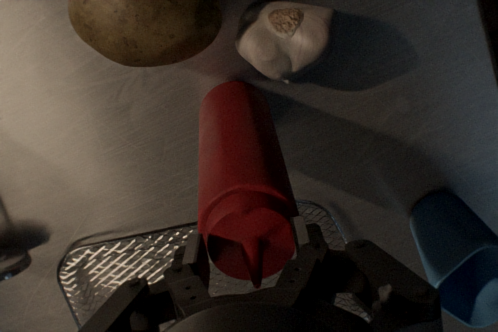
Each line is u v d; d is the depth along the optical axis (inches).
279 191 12.09
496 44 54.65
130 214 19.48
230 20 16.77
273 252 12.01
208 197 12.25
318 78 17.71
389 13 16.94
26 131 17.93
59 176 18.69
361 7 16.82
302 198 19.59
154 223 19.69
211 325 6.25
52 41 16.74
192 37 14.48
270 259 12.09
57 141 18.14
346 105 18.16
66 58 16.98
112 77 17.32
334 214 19.95
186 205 19.45
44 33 16.62
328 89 17.89
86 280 20.58
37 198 19.00
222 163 13.04
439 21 17.14
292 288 8.16
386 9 16.89
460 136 18.88
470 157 19.25
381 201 19.82
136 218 19.56
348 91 17.96
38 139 18.07
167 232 19.37
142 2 13.73
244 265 12.11
